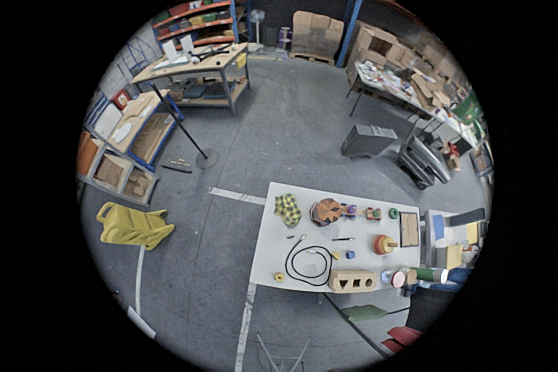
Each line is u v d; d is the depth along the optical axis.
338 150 1.896
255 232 1.424
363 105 2.390
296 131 1.977
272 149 1.832
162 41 2.417
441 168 1.381
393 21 1.879
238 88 2.015
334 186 1.681
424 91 1.342
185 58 1.382
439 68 1.315
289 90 2.376
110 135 1.110
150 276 1.072
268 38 3.063
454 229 0.626
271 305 1.131
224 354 0.800
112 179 0.897
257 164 1.734
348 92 2.523
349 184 1.704
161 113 1.824
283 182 1.662
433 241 0.598
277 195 0.724
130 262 1.076
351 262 0.607
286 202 0.699
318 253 0.616
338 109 2.254
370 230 0.674
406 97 1.501
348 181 1.719
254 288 1.193
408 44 1.847
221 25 2.874
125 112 1.281
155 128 1.691
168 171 1.620
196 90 1.886
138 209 1.372
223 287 1.167
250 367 0.743
